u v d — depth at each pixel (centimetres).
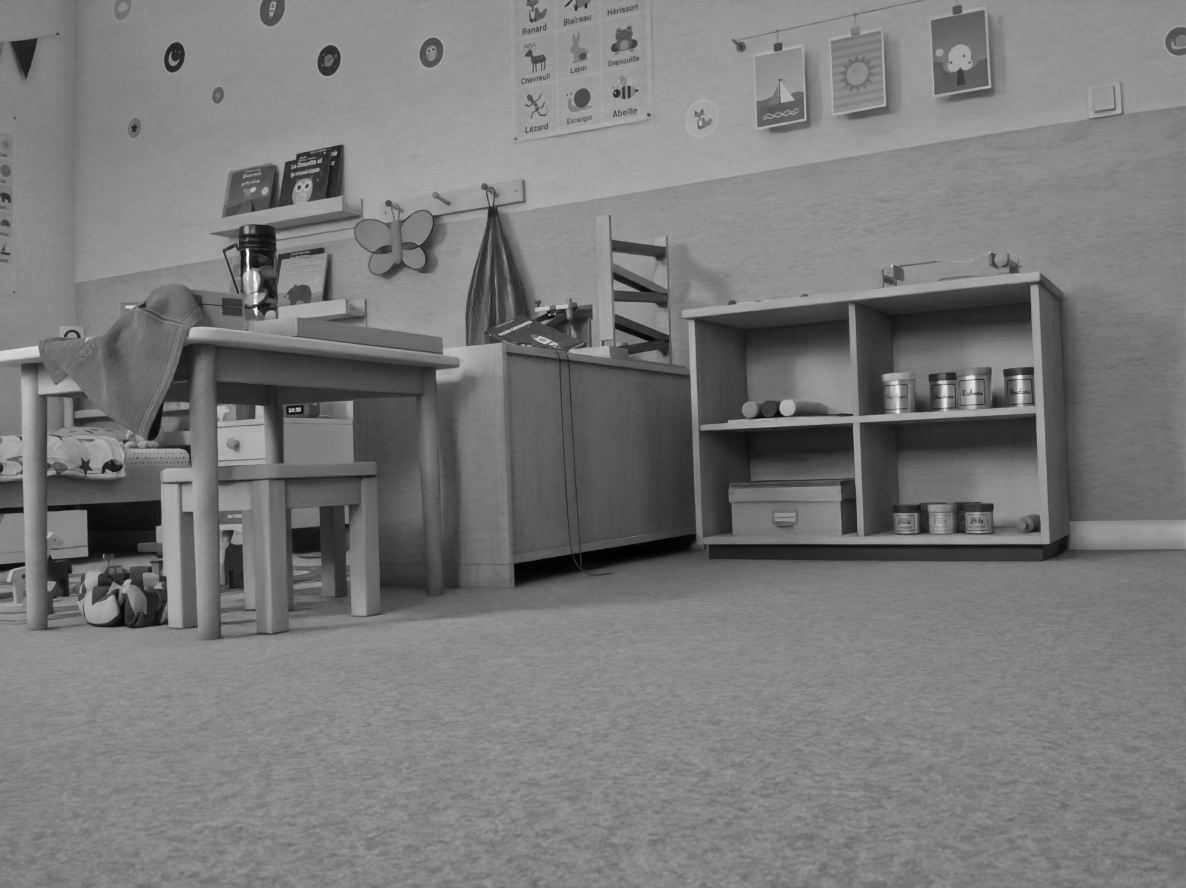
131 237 455.1
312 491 196.5
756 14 333.1
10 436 359.7
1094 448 290.6
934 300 285.2
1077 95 292.5
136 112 454.3
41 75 458.6
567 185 362.4
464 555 251.0
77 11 472.8
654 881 69.4
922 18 310.9
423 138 388.5
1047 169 295.9
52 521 368.0
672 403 322.3
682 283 343.7
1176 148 281.5
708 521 304.0
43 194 458.8
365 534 206.0
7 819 85.3
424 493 236.9
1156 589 202.5
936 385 290.6
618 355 298.7
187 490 198.3
